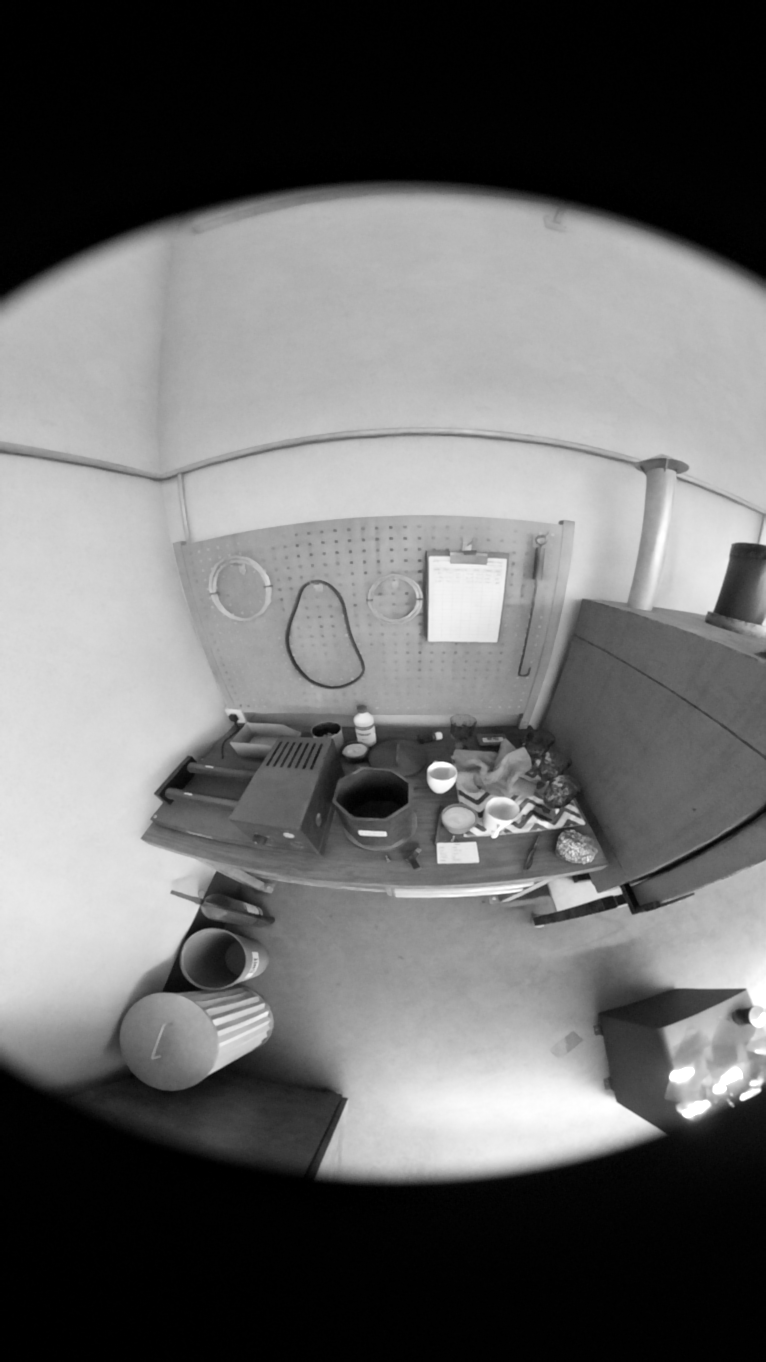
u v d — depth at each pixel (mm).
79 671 458
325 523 631
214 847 546
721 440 335
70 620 419
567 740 853
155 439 453
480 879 487
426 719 1125
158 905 504
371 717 921
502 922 801
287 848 529
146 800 625
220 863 510
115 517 463
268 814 481
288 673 924
